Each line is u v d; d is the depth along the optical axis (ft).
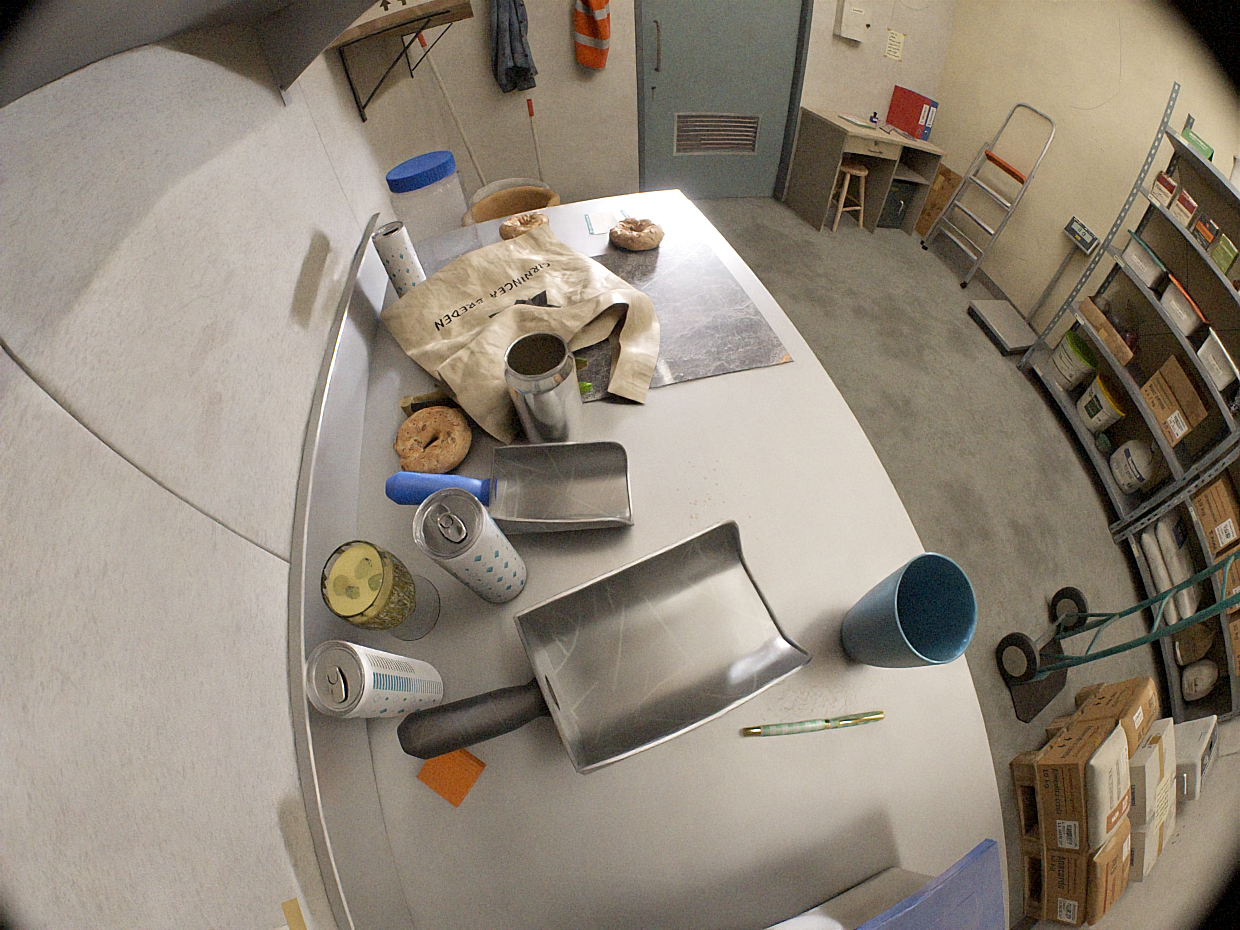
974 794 0.775
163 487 0.607
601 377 1.630
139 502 0.524
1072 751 1.915
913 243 7.274
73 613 0.304
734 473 1.402
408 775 0.990
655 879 0.824
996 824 0.689
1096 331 3.438
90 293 0.366
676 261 1.993
